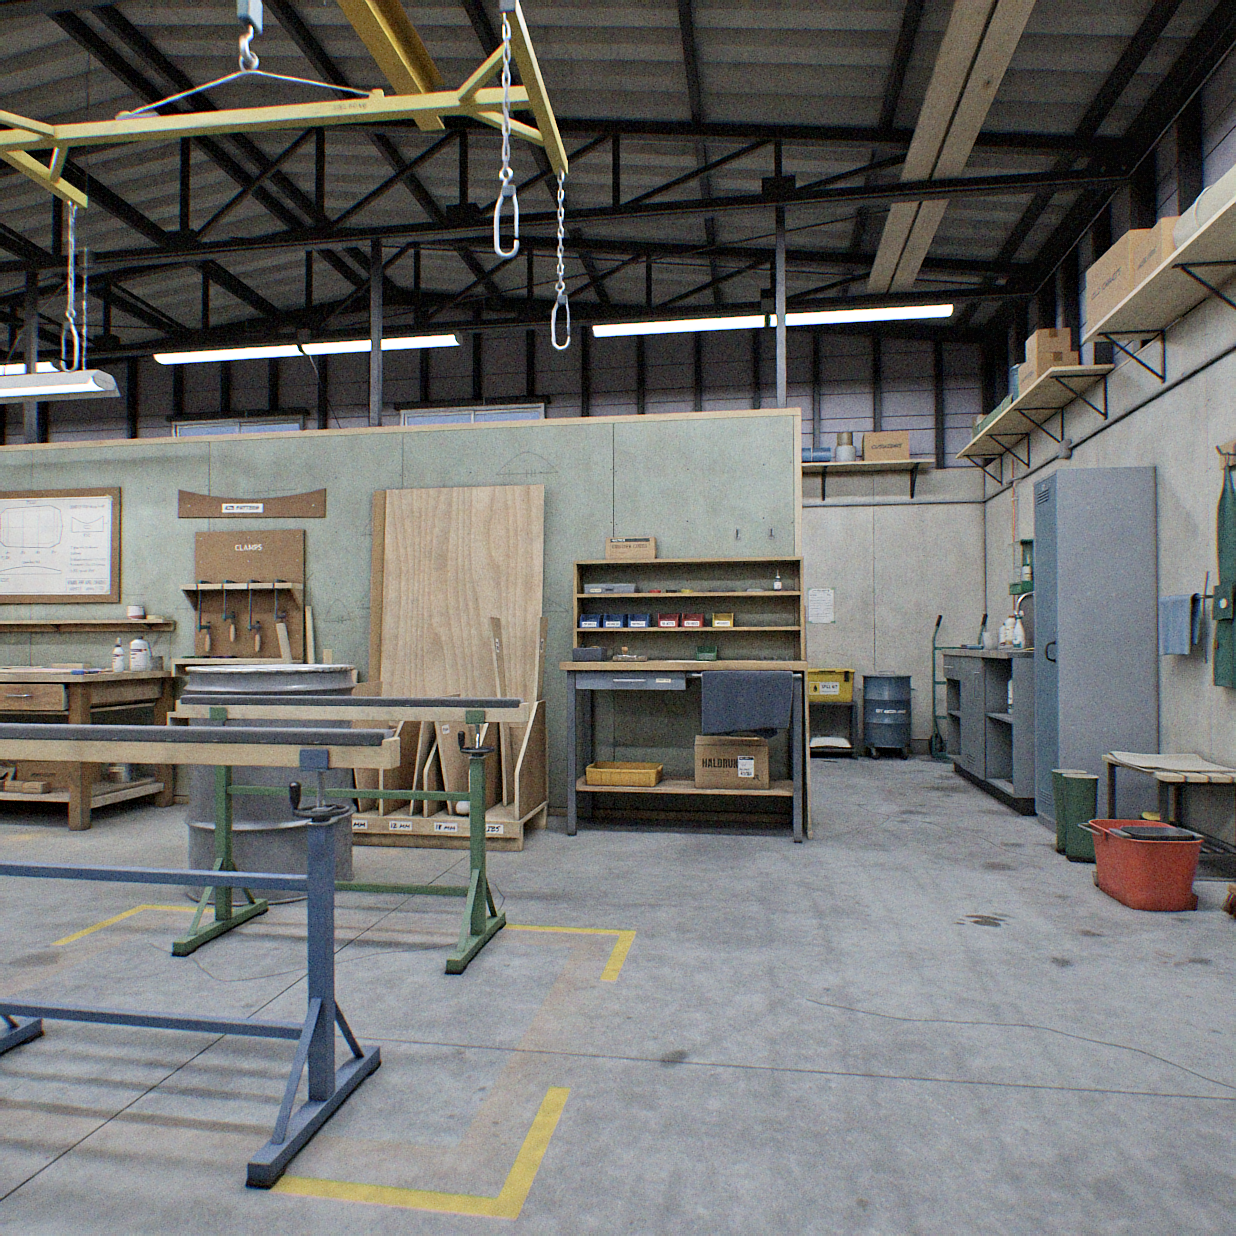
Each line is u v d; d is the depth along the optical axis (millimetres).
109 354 6972
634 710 4721
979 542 7295
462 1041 2076
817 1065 1951
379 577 4864
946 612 7331
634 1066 1951
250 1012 2238
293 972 2512
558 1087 1859
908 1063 1957
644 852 3949
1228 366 3501
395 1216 1436
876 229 5855
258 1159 1520
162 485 5195
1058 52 3965
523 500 4741
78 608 5277
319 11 4316
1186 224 3286
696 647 4672
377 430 4977
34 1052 2010
